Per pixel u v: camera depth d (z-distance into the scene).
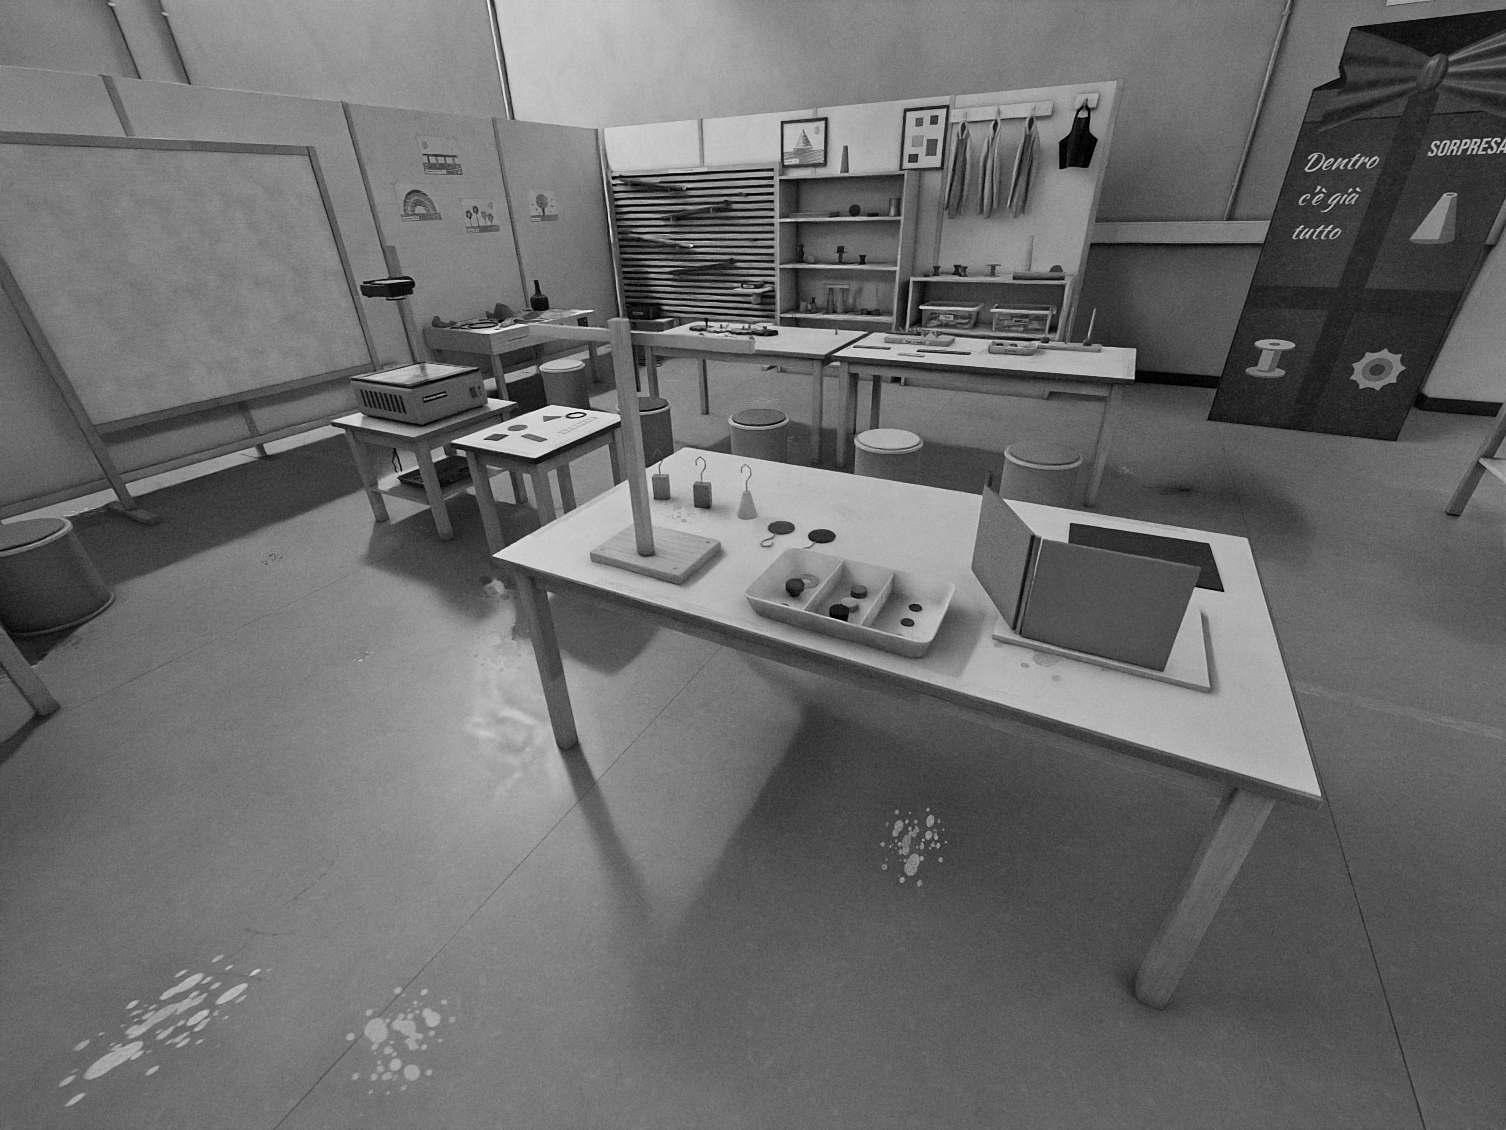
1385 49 2.941
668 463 1.806
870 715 1.702
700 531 1.427
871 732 1.648
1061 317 3.989
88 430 2.773
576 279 5.439
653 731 1.672
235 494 3.171
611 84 5.413
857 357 2.949
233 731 1.713
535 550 1.369
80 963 1.188
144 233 2.807
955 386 4.492
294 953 1.194
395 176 3.957
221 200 3.017
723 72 4.960
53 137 2.512
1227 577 1.202
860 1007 1.089
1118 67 3.902
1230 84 3.711
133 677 1.926
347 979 1.151
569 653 1.973
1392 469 3.063
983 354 2.922
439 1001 1.115
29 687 1.746
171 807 1.497
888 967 1.145
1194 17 3.661
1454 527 2.536
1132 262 4.289
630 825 1.421
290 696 1.831
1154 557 1.268
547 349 5.320
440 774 1.563
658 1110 0.973
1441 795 1.434
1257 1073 0.994
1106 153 3.837
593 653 1.969
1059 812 1.421
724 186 4.961
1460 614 2.028
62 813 1.490
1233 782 0.807
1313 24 3.466
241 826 1.446
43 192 2.525
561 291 5.321
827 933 1.201
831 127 4.470
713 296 5.366
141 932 1.237
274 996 1.129
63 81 2.691
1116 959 1.146
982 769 1.533
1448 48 2.848
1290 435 3.515
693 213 5.088
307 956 1.189
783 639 1.069
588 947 1.189
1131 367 2.636
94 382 2.766
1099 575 0.934
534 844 1.385
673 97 5.220
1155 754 0.840
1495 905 1.214
